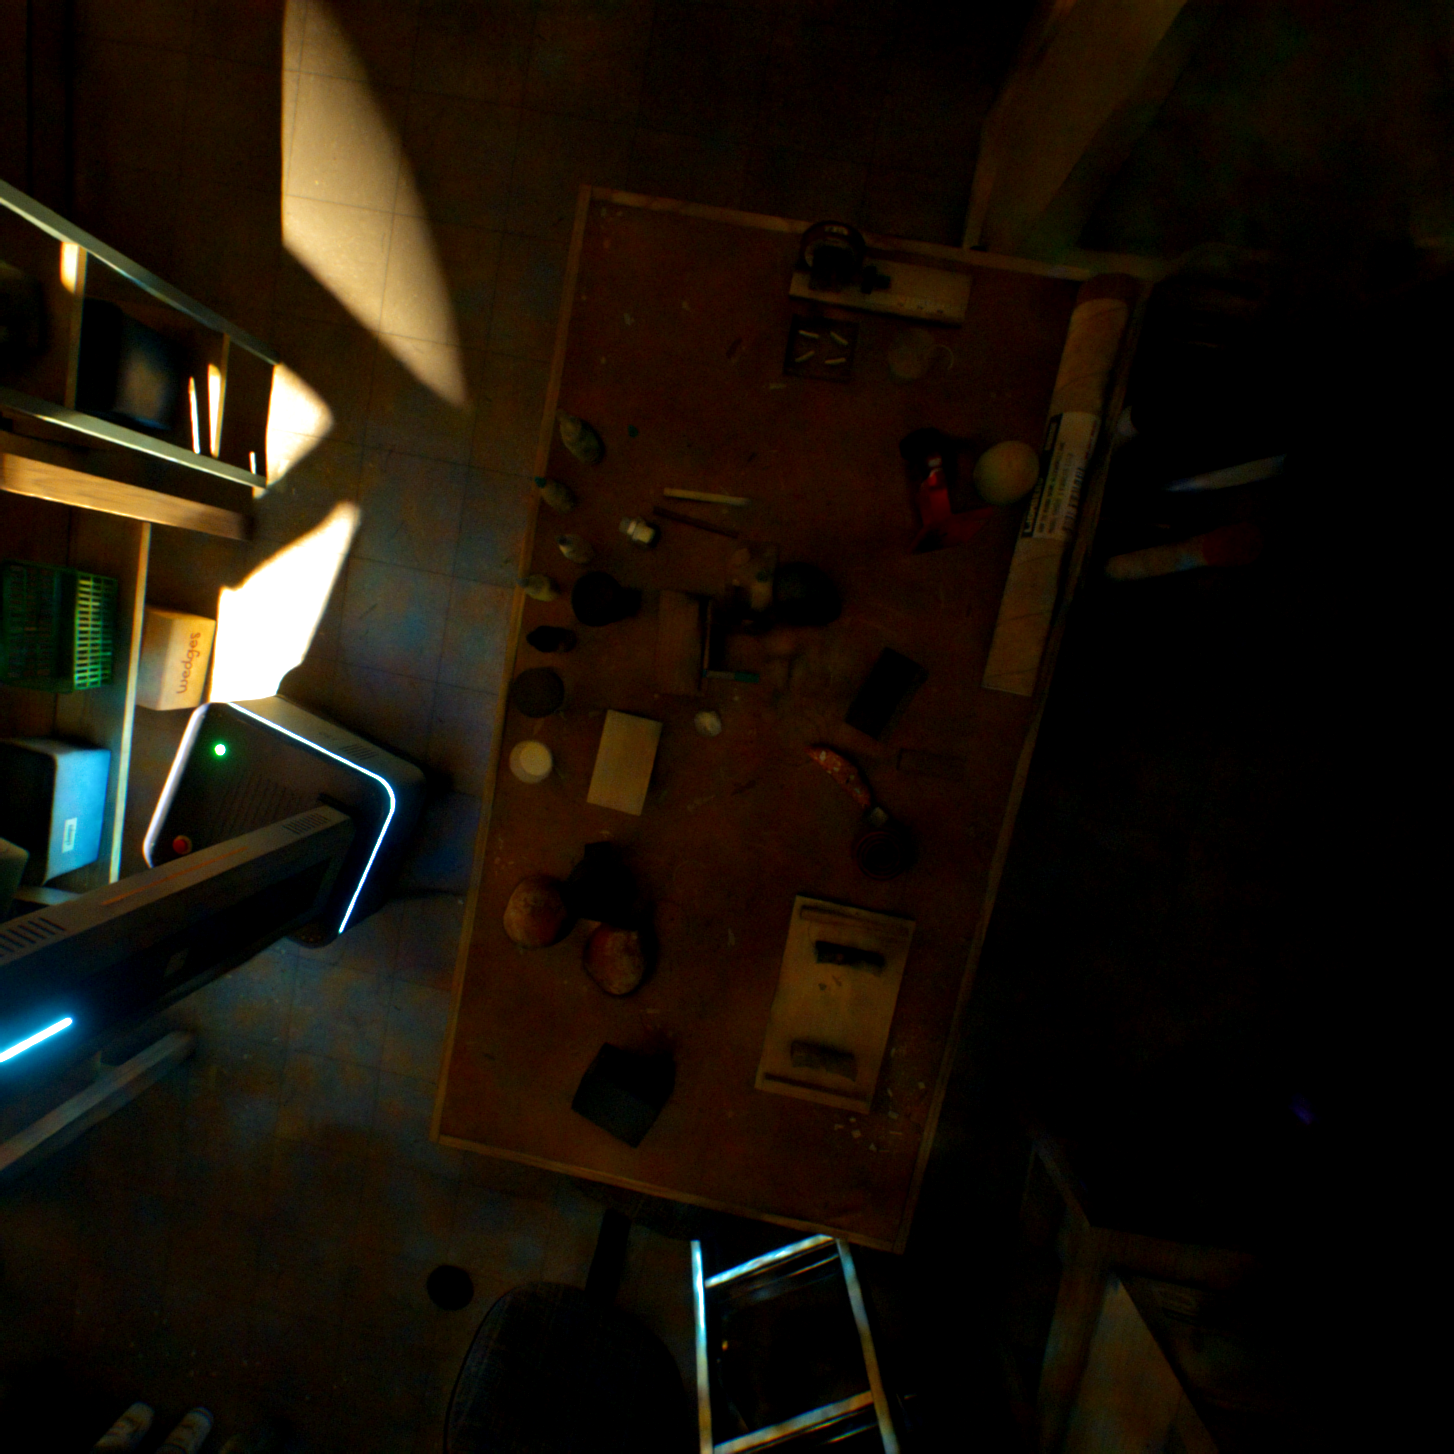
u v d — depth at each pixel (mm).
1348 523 1405
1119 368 706
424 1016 1673
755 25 1384
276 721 1389
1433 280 938
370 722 1601
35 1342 1860
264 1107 1732
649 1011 819
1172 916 1517
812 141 1399
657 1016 819
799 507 743
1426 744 1441
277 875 1123
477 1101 848
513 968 825
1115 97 761
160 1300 1817
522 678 723
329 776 1346
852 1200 827
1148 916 1521
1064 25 1018
